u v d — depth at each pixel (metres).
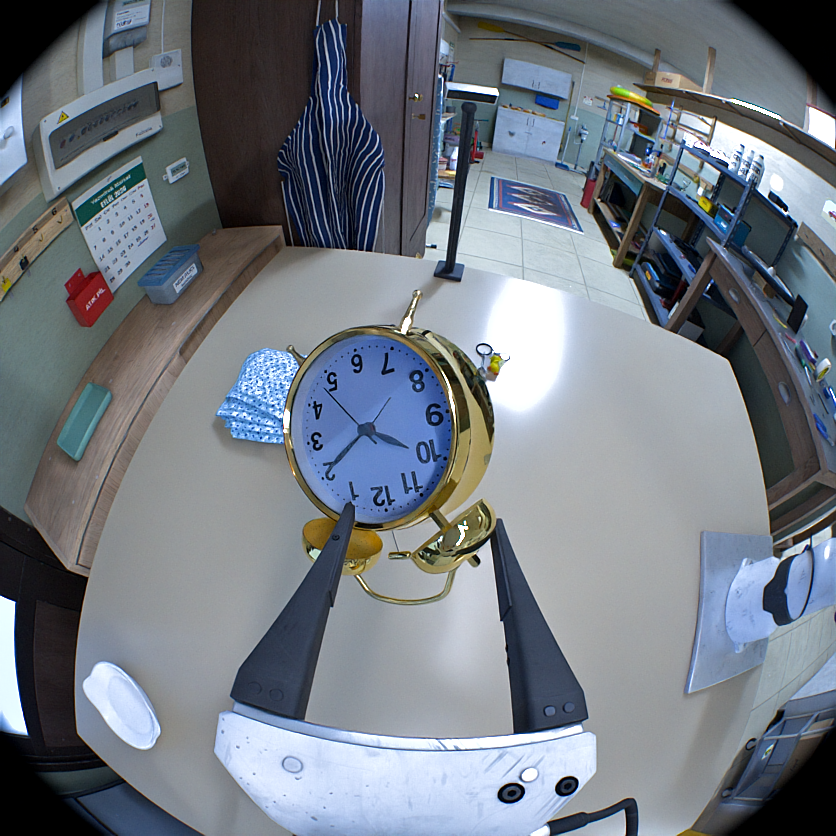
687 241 1.827
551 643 0.098
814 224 0.433
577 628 0.345
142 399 0.516
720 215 1.043
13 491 0.298
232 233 0.836
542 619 0.109
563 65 2.665
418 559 0.145
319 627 0.102
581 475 0.466
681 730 0.209
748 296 0.791
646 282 2.003
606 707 0.272
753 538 0.375
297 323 0.609
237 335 0.591
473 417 0.162
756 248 1.038
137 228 0.554
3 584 0.189
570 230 2.622
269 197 0.808
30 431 0.366
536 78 2.941
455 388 0.154
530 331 0.623
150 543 0.369
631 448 0.493
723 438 0.512
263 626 0.335
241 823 0.122
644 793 0.141
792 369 0.560
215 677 0.282
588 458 0.481
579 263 2.276
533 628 0.105
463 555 0.139
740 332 1.277
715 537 0.387
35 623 0.258
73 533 0.340
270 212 0.856
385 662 0.325
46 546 0.386
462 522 0.141
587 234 2.637
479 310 0.646
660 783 0.144
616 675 0.299
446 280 0.696
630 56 1.573
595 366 0.586
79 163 0.237
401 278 0.693
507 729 0.271
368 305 0.640
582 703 0.073
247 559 0.380
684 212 1.677
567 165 4.182
